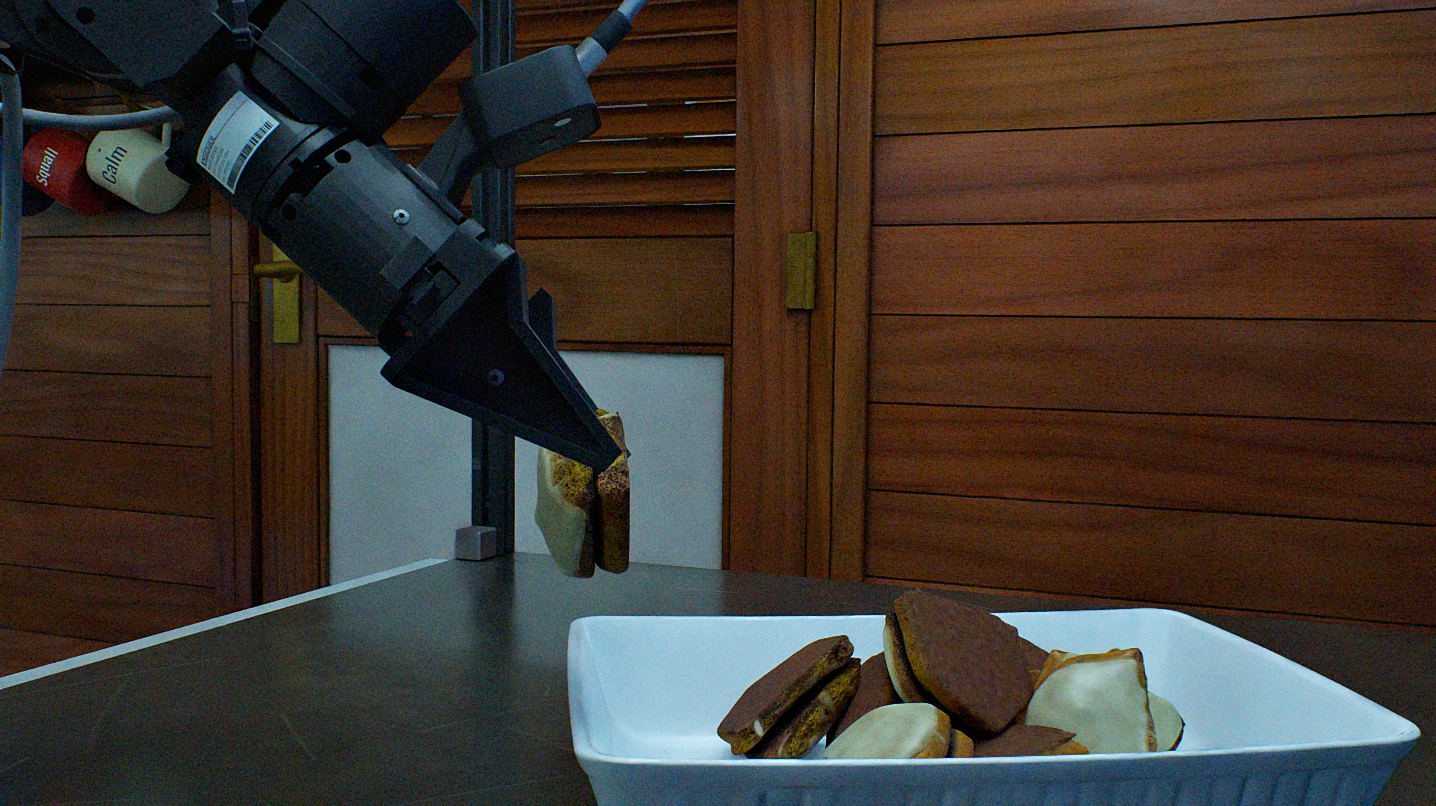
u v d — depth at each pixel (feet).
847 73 4.385
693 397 4.742
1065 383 4.209
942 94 4.305
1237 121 3.982
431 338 1.478
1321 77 3.883
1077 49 4.138
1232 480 4.038
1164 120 4.053
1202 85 4.007
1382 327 3.860
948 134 4.305
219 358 5.454
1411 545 3.864
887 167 4.387
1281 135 3.933
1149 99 4.066
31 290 5.876
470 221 1.631
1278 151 3.938
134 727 2.369
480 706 2.523
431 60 1.696
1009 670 2.011
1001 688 1.980
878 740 1.797
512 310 1.514
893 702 1.995
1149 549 4.142
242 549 5.465
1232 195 3.993
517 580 3.720
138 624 5.751
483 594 3.529
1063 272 4.192
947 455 4.366
